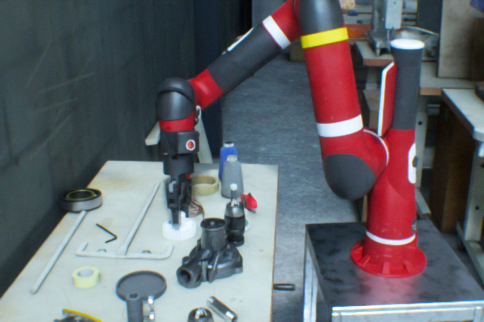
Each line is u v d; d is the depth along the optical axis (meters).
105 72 1.970
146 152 2.575
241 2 7.486
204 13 3.792
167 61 2.979
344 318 1.483
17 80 1.327
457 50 2.905
